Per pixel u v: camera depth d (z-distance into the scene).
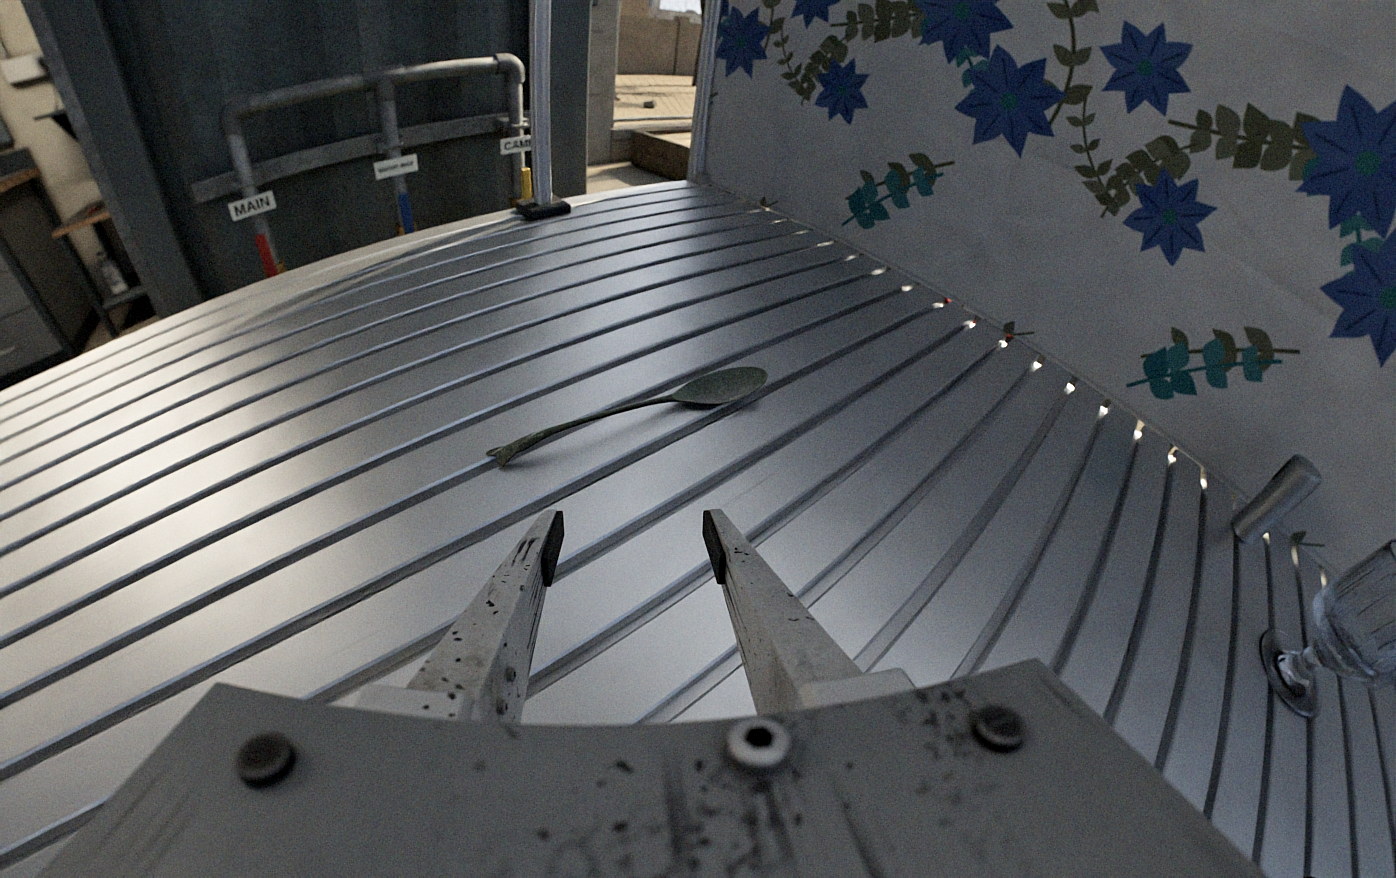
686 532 0.269
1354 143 0.179
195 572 0.187
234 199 0.659
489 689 0.070
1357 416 0.236
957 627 0.237
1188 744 0.176
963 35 0.400
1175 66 0.267
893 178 0.546
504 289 0.447
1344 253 0.214
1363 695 0.178
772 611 0.097
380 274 0.454
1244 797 0.147
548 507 0.269
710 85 0.688
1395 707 0.165
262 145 0.659
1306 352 0.264
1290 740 0.166
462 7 0.749
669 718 0.202
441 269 0.470
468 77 0.858
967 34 0.397
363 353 0.353
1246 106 0.236
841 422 0.356
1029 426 0.384
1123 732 0.187
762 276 0.526
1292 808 0.135
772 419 0.349
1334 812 0.126
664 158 3.507
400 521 0.244
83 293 1.398
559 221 0.603
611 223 0.610
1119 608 0.249
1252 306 0.295
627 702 0.195
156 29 0.398
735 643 0.223
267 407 0.290
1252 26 0.202
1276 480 0.271
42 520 0.168
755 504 0.290
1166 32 0.258
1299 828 0.126
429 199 1.000
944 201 0.510
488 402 0.327
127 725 0.119
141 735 0.119
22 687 0.105
